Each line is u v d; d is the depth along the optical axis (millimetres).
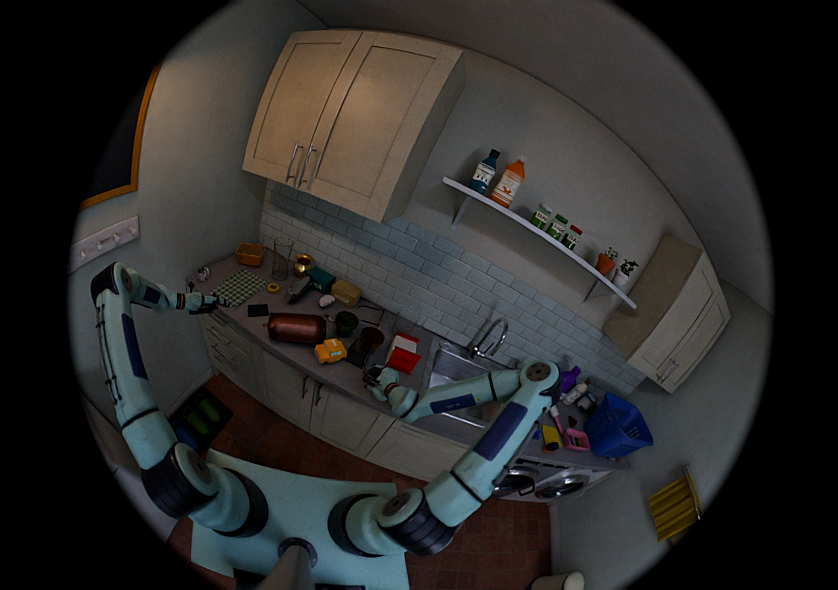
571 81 526
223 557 133
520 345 1294
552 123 748
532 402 405
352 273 1280
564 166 830
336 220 1152
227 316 793
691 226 707
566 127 738
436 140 887
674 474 545
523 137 815
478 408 1225
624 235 888
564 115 711
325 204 1120
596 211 882
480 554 916
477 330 1300
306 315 868
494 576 753
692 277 583
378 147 679
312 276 1171
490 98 756
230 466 326
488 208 1003
